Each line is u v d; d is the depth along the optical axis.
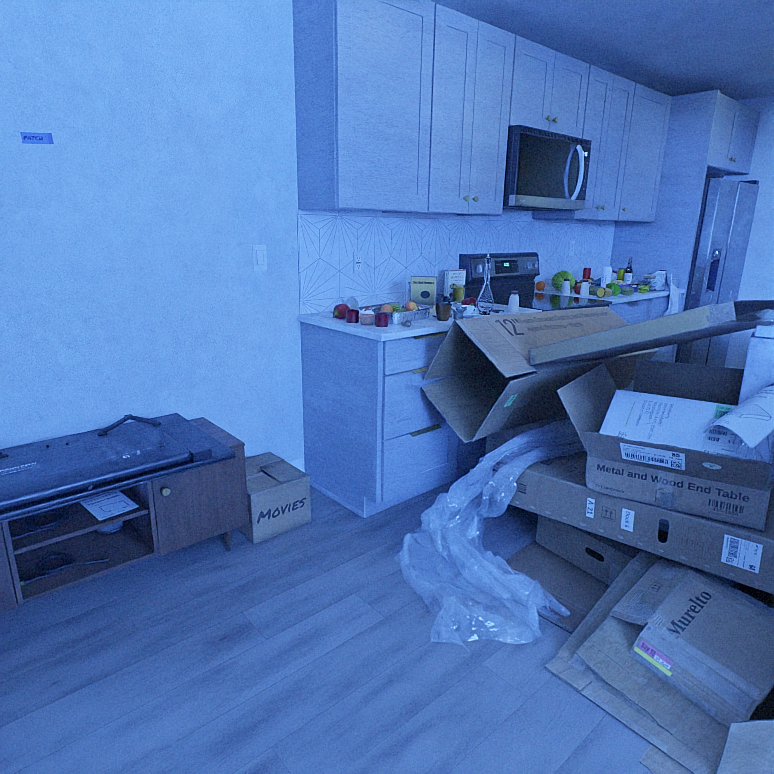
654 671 1.642
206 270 2.382
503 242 3.692
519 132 2.966
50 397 2.088
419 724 1.538
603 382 2.332
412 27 2.431
